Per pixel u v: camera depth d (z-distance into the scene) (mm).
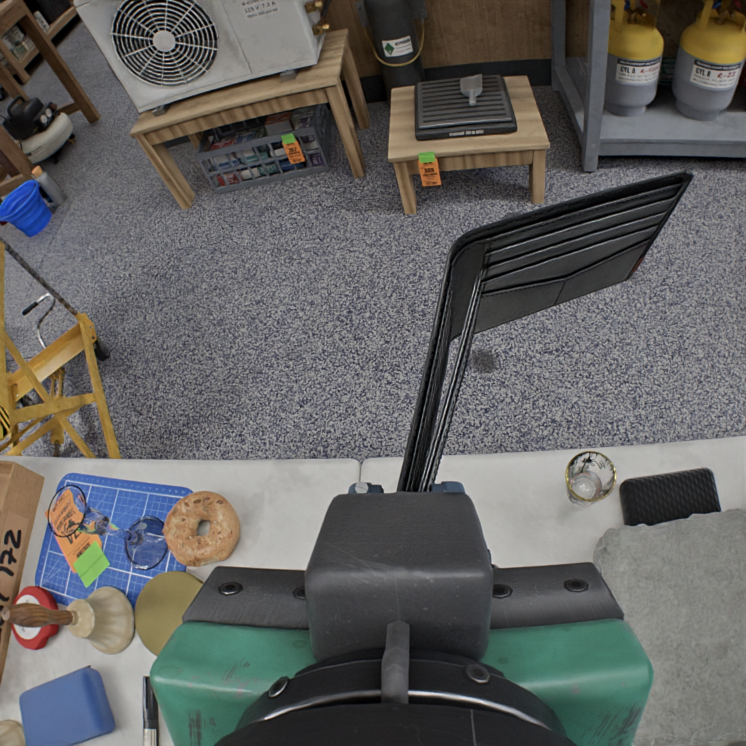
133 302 1845
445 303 170
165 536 523
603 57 1244
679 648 354
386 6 1533
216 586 91
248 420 1483
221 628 77
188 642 73
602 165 1668
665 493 439
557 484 491
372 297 1594
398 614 65
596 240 202
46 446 1621
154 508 573
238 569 97
